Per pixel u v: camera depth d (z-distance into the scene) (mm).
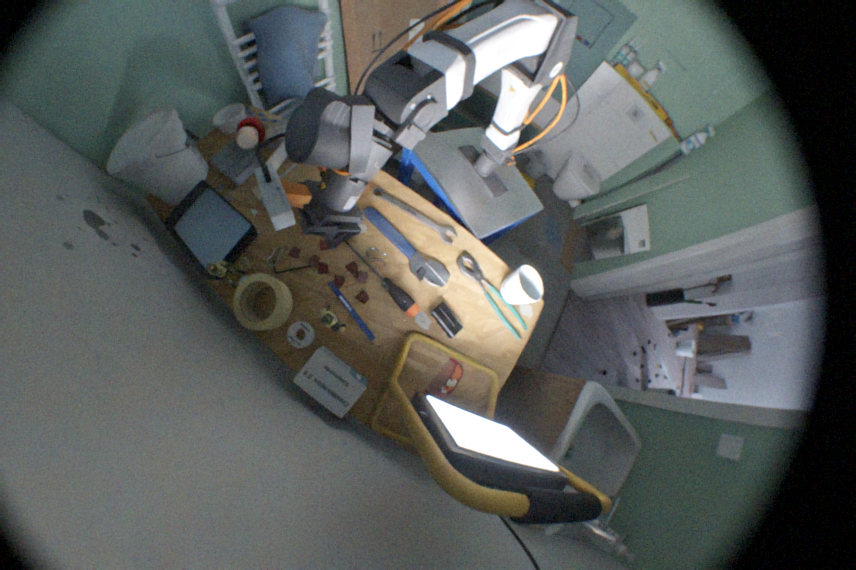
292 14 311
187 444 112
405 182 675
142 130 232
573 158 1083
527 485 126
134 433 79
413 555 132
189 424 130
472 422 217
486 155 435
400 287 415
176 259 387
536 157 1359
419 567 116
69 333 70
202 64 314
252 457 155
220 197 395
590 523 212
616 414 335
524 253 1363
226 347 299
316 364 319
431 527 192
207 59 313
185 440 114
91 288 117
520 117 268
